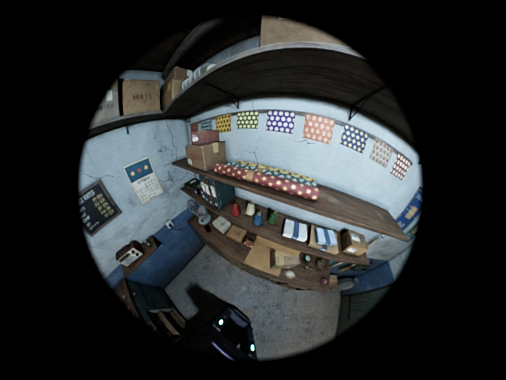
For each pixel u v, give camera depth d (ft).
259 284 3.276
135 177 1.346
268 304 2.331
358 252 0.863
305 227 1.642
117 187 0.894
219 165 1.430
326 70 0.260
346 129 0.771
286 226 1.694
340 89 0.396
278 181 1.070
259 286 3.181
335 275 2.255
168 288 2.100
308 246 1.384
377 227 0.473
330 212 0.815
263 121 1.383
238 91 1.023
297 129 1.199
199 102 1.264
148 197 1.809
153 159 1.738
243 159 1.987
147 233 1.791
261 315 1.857
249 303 2.402
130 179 1.217
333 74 0.262
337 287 1.892
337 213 0.791
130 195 1.270
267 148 1.616
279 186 1.070
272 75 0.572
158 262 2.058
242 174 1.250
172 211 2.736
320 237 1.320
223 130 1.810
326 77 0.342
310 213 1.797
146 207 1.776
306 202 0.974
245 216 2.066
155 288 1.478
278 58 0.308
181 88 0.925
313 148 1.219
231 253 2.593
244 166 1.483
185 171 2.929
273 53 0.261
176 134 2.128
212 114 1.726
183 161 2.336
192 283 2.829
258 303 2.402
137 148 1.210
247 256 2.540
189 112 1.739
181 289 2.350
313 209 0.892
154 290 1.327
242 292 2.887
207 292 2.628
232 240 3.019
